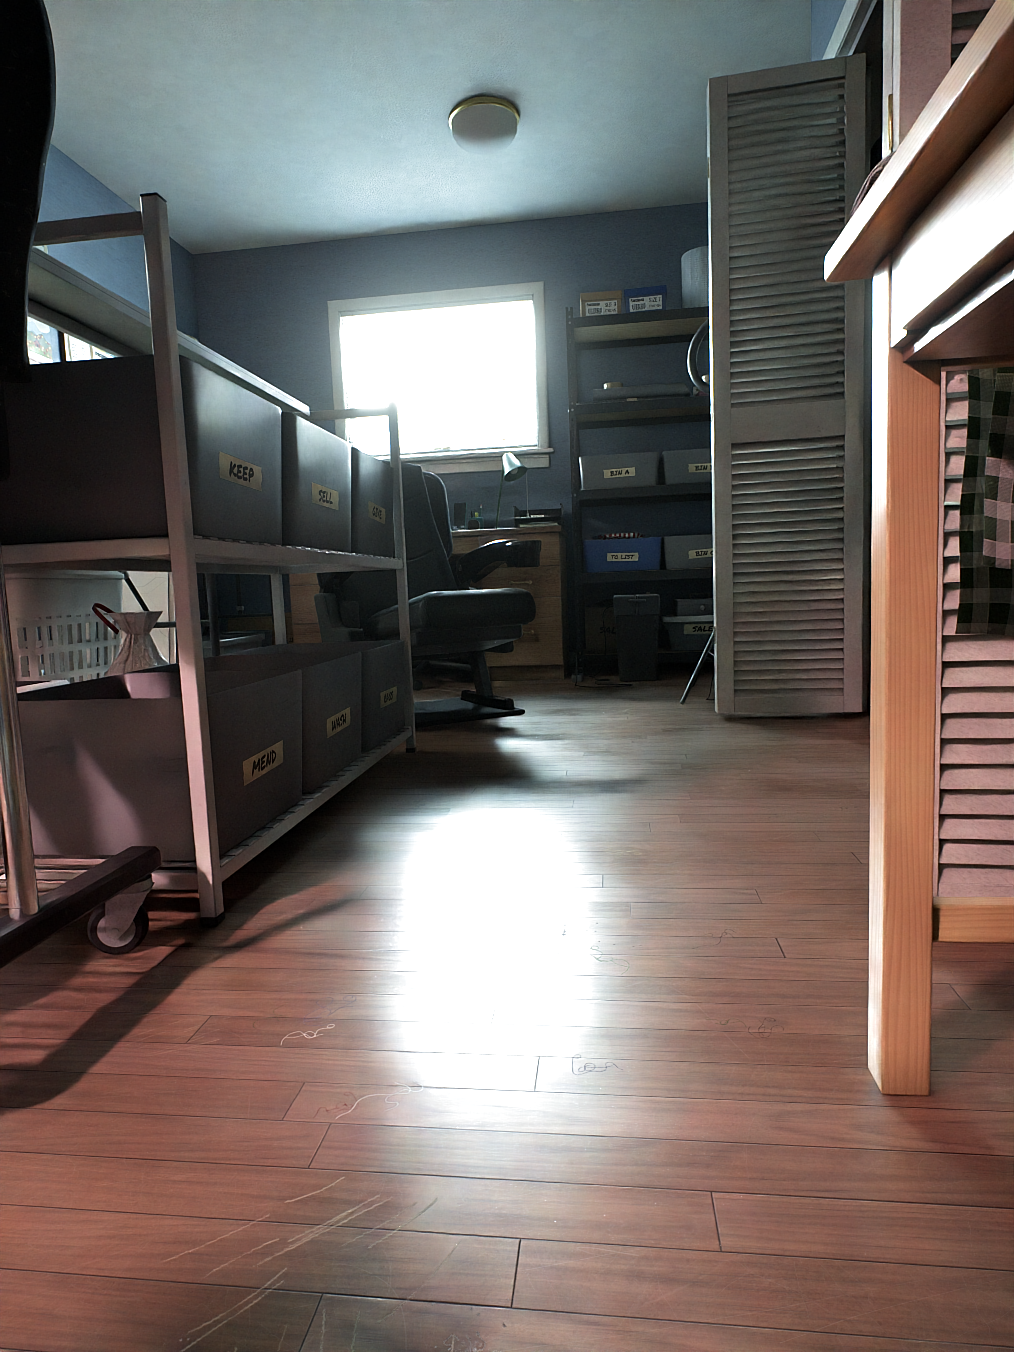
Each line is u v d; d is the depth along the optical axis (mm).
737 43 3008
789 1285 538
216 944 1106
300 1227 605
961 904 713
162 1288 556
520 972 990
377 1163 669
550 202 4199
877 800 718
